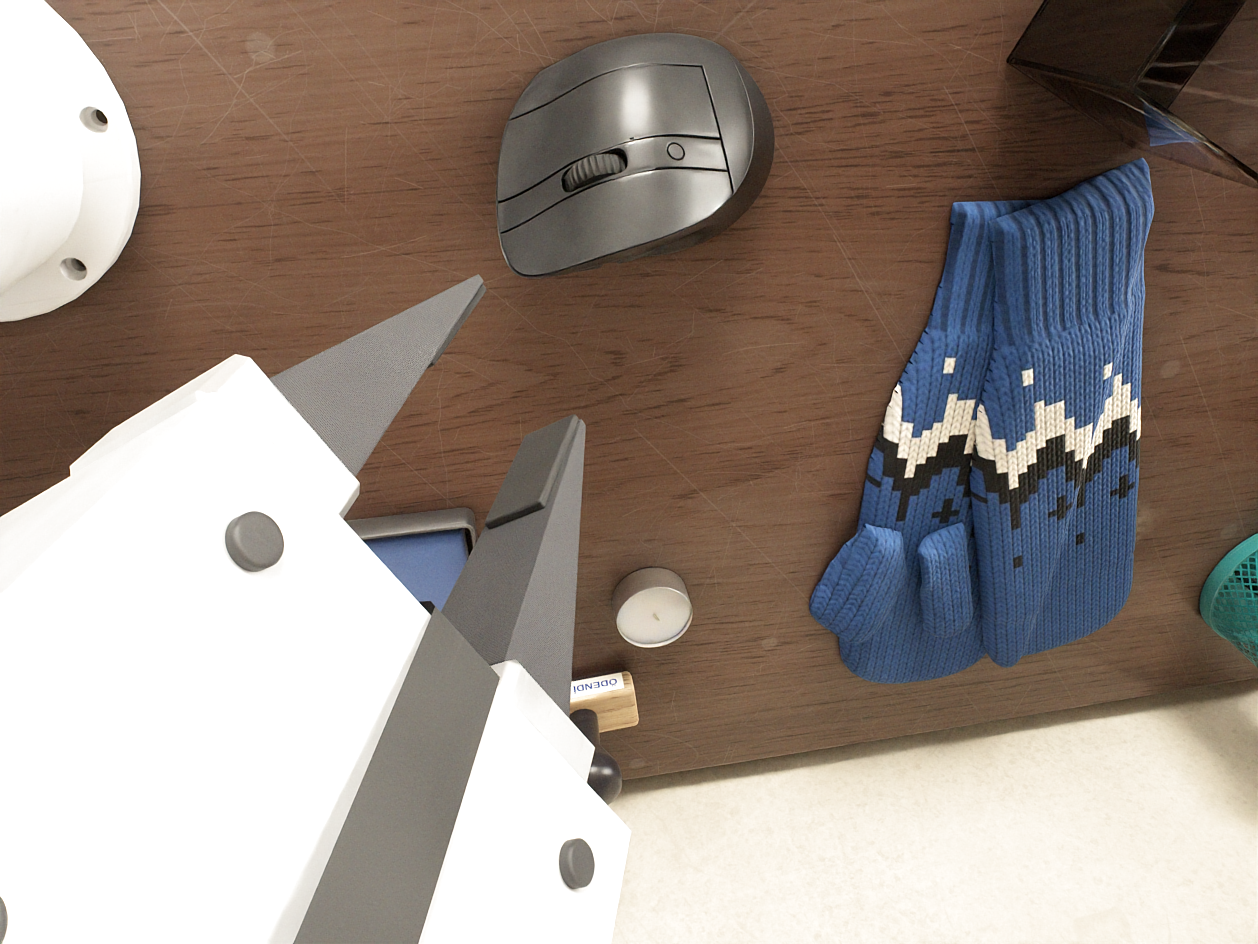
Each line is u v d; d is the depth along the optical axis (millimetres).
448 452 386
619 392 385
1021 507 415
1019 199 369
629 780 538
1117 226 355
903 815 509
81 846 65
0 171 246
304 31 296
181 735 75
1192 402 438
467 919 95
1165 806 507
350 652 94
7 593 68
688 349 380
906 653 477
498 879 101
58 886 63
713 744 509
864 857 487
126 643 74
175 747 74
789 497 428
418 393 370
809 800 521
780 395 398
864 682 503
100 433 356
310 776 85
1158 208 381
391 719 94
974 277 371
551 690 147
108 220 307
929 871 478
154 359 345
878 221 364
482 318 358
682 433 400
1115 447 426
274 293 339
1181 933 444
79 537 74
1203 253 396
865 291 379
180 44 292
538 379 376
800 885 474
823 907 463
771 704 500
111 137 294
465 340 362
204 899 72
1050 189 368
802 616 469
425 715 99
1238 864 475
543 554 162
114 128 293
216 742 77
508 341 365
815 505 433
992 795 519
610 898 118
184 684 77
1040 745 549
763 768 542
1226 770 527
